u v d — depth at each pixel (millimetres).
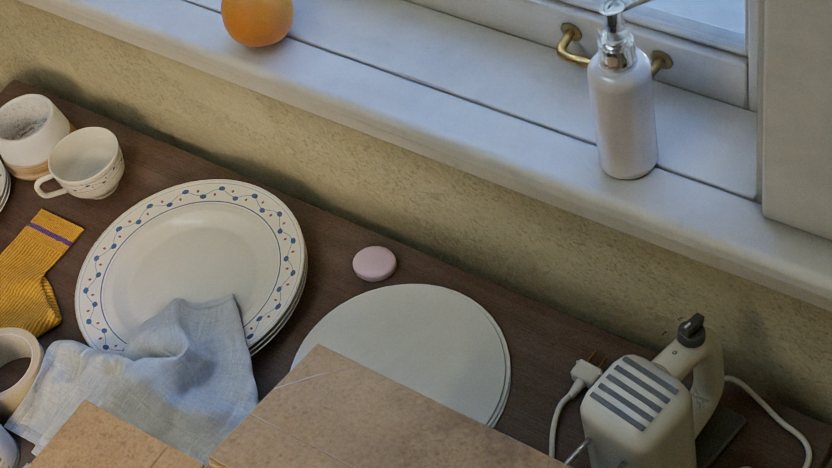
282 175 1581
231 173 1599
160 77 1568
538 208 1294
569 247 1317
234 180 1540
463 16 1275
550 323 1377
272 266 1460
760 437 1253
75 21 1546
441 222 1436
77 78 1718
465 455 1050
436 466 1045
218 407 1334
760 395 1323
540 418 1313
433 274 1446
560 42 1185
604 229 1254
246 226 1508
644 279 1281
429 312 1408
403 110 1220
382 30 1290
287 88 1282
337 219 1521
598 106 1057
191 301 1466
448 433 1068
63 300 1533
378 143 1382
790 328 1199
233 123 1549
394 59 1262
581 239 1292
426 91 1228
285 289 1432
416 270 1454
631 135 1071
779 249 1045
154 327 1389
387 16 1300
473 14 1263
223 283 1472
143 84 1612
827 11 856
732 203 1081
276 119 1476
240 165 1629
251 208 1515
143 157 1646
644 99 1047
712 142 1123
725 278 1198
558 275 1375
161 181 1615
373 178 1449
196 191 1546
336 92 1252
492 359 1357
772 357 1255
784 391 1290
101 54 1616
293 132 1476
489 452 1050
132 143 1665
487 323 1385
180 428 1333
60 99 1743
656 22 1140
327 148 1458
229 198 1531
